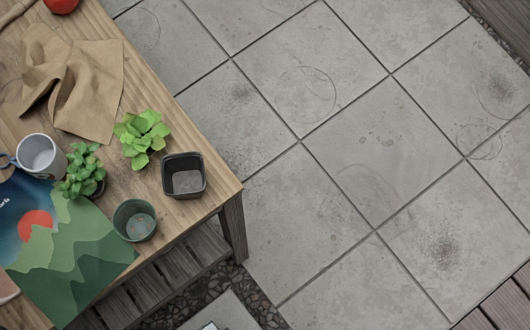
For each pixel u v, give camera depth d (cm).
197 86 223.6
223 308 182.9
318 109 221.3
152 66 225.7
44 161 130.6
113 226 120.5
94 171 122.2
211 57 226.8
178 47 227.9
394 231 209.2
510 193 213.1
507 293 203.8
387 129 219.4
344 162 215.8
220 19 231.2
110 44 139.3
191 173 130.9
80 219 126.1
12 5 142.5
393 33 230.2
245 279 204.6
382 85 224.1
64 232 125.4
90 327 170.6
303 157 216.3
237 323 181.7
